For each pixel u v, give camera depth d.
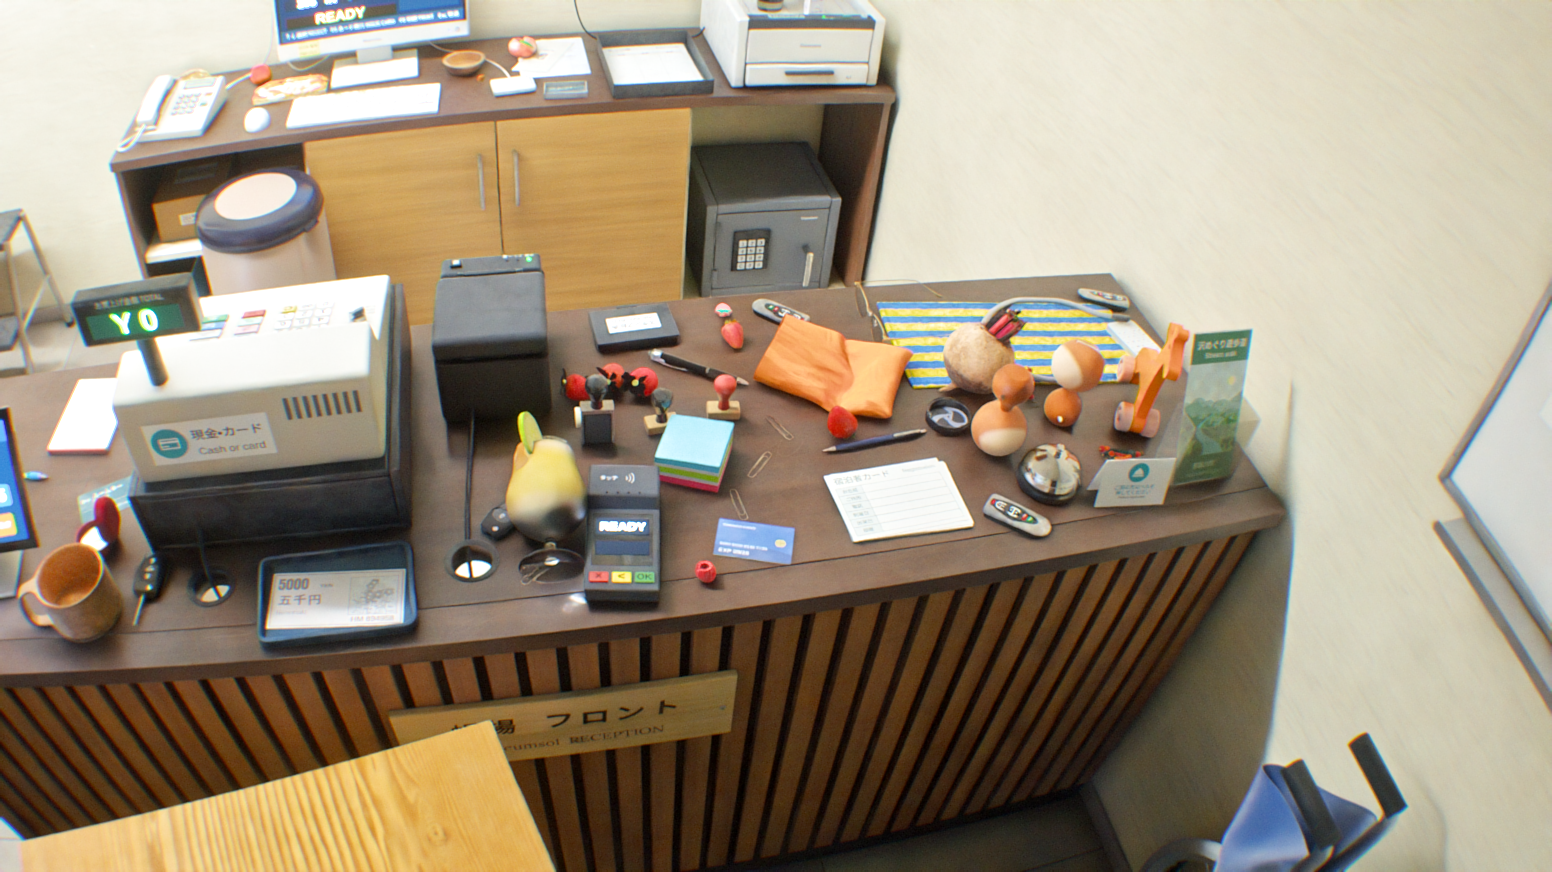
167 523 1.055
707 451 1.233
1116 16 1.560
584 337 1.433
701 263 2.806
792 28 2.324
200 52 2.345
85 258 2.636
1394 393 1.095
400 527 1.150
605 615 1.099
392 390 1.176
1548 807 0.833
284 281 2.088
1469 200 0.931
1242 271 1.365
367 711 1.153
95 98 2.319
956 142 2.232
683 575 1.149
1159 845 1.667
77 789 1.154
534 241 2.527
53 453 1.173
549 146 2.356
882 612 1.265
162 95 2.126
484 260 1.331
